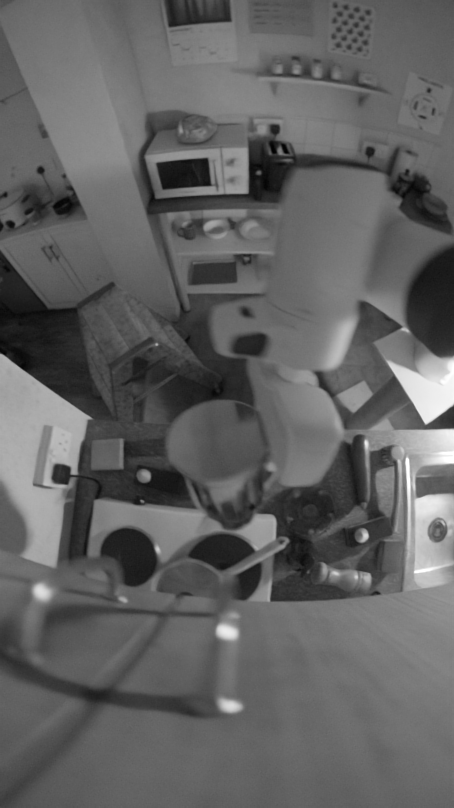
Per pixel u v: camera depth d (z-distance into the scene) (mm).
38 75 558
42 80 583
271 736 59
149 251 1487
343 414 1691
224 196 1230
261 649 138
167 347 1212
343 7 426
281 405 256
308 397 266
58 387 1988
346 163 157
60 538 696
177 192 1219
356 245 182
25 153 1213
